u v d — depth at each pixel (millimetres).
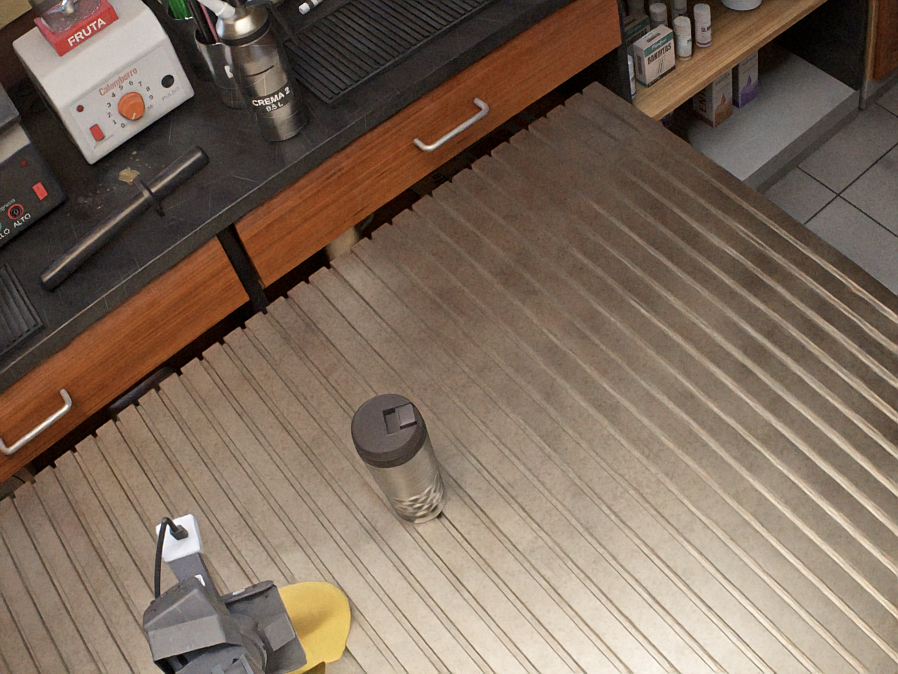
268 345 1489
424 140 1640
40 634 1287
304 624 1177
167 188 1459
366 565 1259
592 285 1433
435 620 1199
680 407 1295
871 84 2490
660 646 1124
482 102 1643
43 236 1522
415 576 1237
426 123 1620
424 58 1570
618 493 1246
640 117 1603
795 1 2138
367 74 1568
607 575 1188
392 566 1251
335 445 1369
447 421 1355
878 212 2351
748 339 1331
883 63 2419
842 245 2318
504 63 1644
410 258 1528
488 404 1357
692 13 2173
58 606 1307
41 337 1399
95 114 1522
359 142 1560
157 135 1600
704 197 1484
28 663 1264
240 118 1578
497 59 1629
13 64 1782
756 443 1254
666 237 1455
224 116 1590
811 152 2489
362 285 1517
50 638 1281
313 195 1567
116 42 1498
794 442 1246
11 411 1442
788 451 1227
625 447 1281
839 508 1170
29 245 1518
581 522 1234
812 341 1308
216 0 1352
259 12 1377
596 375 1360
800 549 1152
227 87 1556
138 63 1517
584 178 1551
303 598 1153
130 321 1489
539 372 1369
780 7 2134
